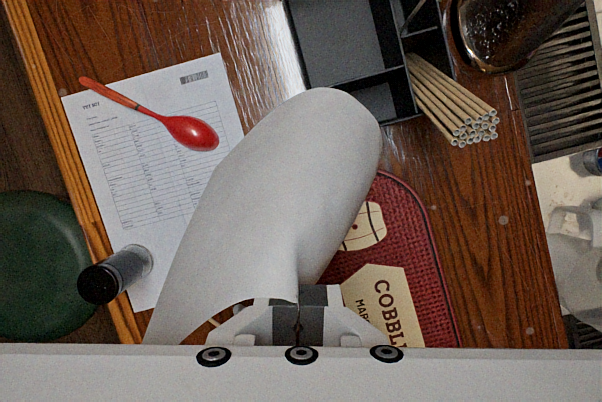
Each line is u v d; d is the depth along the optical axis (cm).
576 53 56.2
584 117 54.8
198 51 51.7
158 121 52.9
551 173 69.6
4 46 152.7
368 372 9.6
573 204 70.2
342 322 12.9
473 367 9.8
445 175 53.1
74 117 53.1
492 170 52.9
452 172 53.0
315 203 18.9
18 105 155.4
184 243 25.4
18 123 156.3
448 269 54.7
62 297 85.0
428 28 41.1
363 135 28.8
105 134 53.3
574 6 35.7
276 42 51.4
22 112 155.7
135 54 51.9
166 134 53.1
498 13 40.6
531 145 55.4
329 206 20.0
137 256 52.0
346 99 30.8
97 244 55.3
